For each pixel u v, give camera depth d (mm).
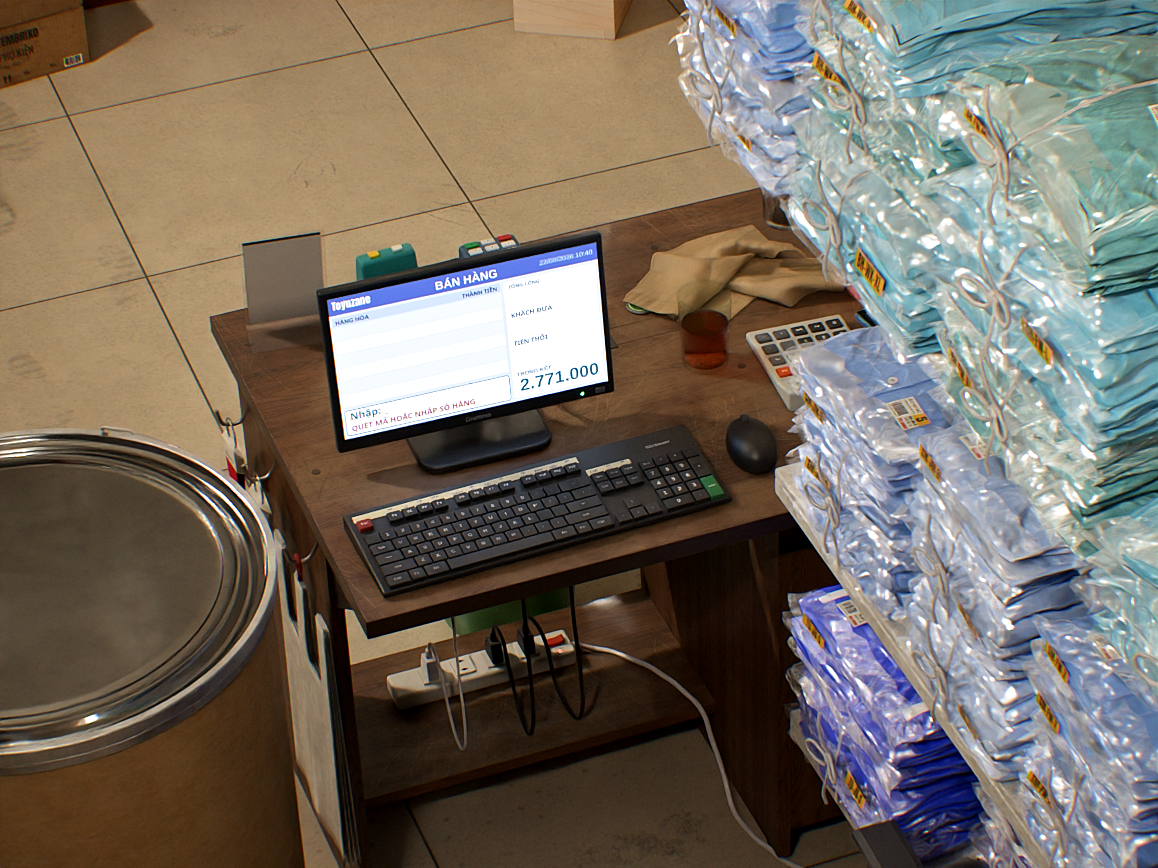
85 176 6075
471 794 4691
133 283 5781
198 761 3577
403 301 3976
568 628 4792
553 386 4093
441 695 4667
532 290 4024
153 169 6085
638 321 4305
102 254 5860
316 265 4254
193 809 3605
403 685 4661
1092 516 2805
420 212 5929
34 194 6032
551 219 5894
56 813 3509
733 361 4224
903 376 3543
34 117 6255
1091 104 2714
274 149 6124
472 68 6335
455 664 4687
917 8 2898
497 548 3906
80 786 3497
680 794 4674
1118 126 2678
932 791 3762
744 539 3967
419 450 4077
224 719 3591
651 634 4773
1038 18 2907
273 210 5955
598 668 4717
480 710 4654
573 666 4723
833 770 3832
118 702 3500
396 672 4727
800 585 4270
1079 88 2732
